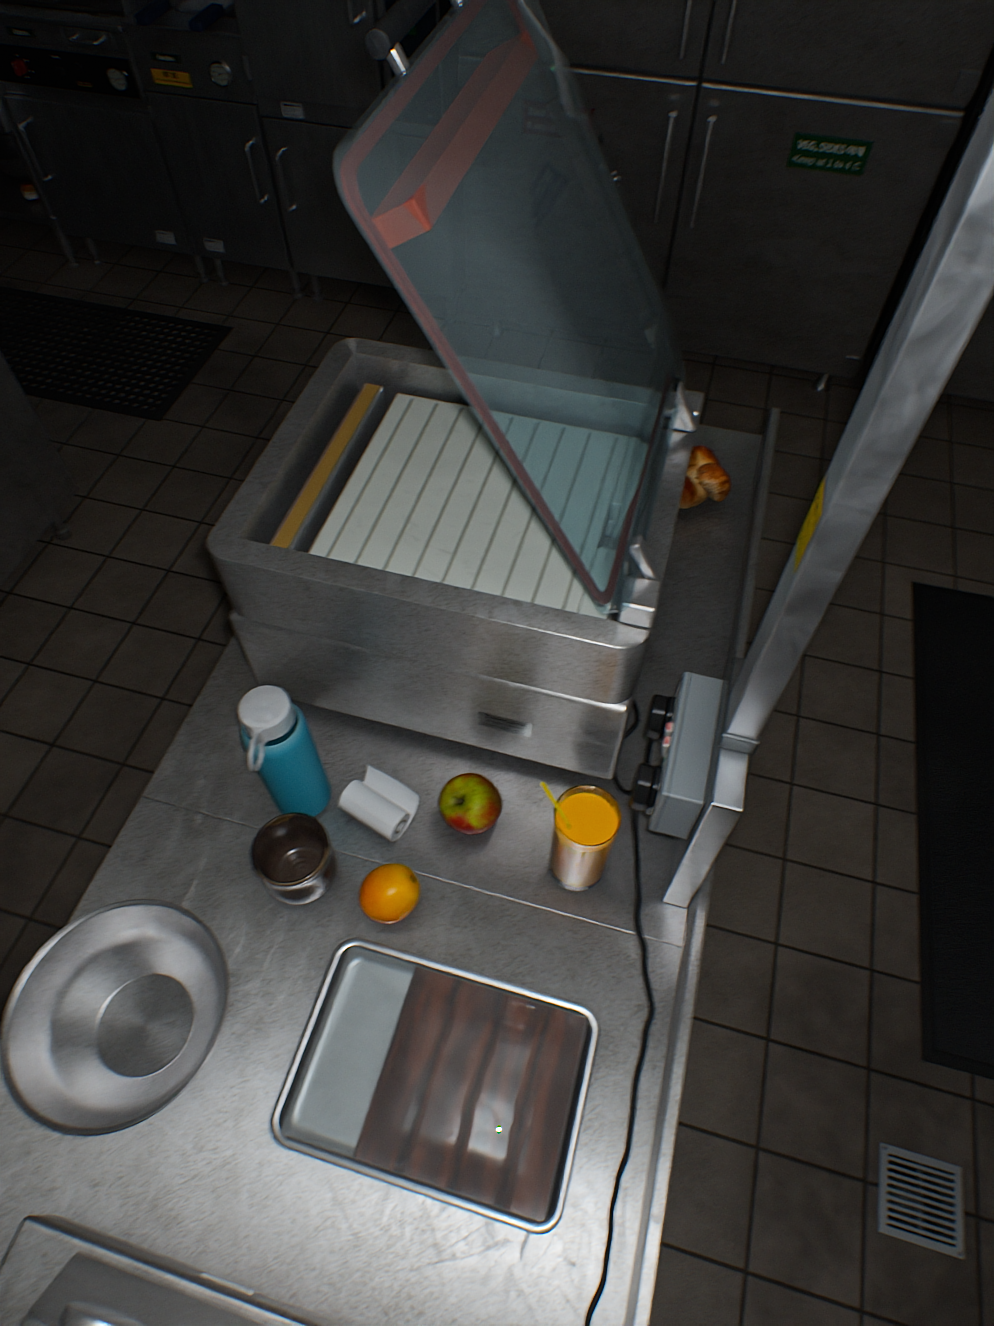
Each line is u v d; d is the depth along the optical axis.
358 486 0.991
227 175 2.800
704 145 2.208
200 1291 0.702
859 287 2.448
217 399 2.849
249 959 0.930
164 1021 0.890
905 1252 1.493
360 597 0.857
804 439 2.723
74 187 3.004
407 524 0.955
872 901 1.854
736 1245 1.500
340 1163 0.800
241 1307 0.696
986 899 1.847
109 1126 0.766
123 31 2.519
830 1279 1.471
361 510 0.968
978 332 2.457
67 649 2.254
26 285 3.245
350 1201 0.801
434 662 0.919
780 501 2.562
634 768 1.064
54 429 2.764
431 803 1.037
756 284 2.526
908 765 2.046
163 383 2.887
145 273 3.290
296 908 0.963
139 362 2.954
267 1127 0.837
